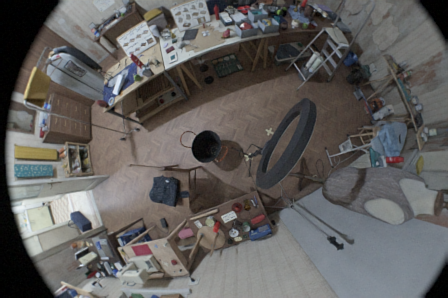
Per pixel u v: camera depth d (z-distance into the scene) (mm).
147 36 932
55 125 890
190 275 884
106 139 1712
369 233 532
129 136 1718
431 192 167
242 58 1833
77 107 1370
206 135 1525
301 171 1477
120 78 918
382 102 1625
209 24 1074
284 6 1071
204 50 1035
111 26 1138
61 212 1529
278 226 1282
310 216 1131
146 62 1030
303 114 232
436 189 403
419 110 974
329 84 1816
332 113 1769
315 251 687
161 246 892
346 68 1864
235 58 1792
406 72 903
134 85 1006
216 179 1678
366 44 1432
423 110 916
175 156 1698
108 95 996
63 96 1067
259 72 1811
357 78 1592
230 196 1661
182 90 1662
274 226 1307
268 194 1666
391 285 180
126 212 1612
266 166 423
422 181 234
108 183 1647
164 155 1698
